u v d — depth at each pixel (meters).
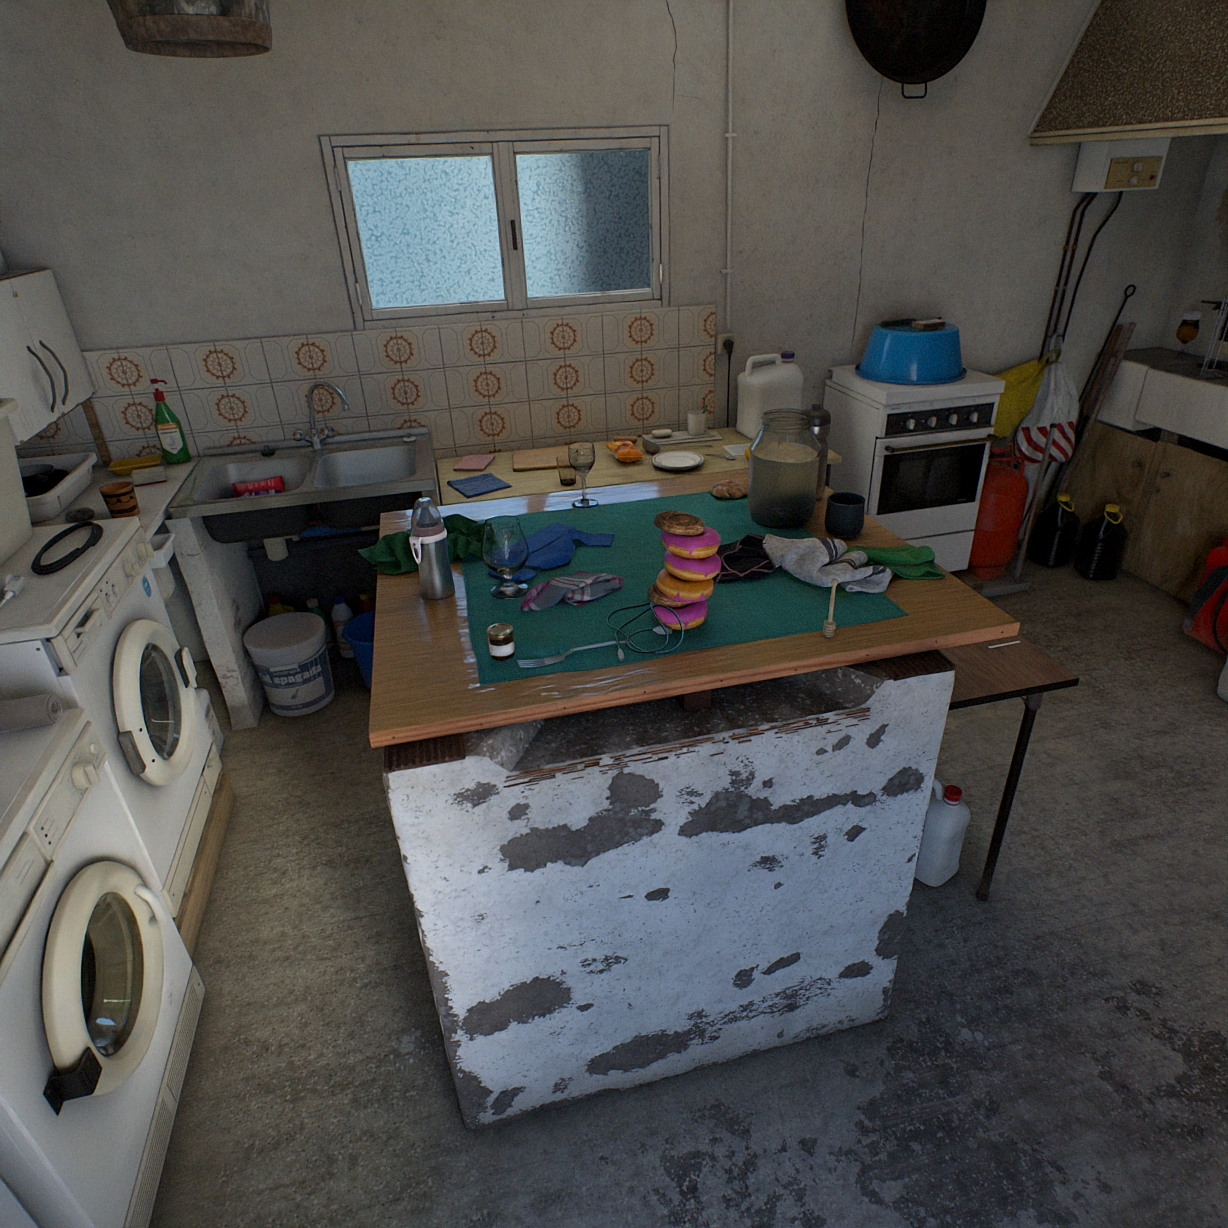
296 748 2.731
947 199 3.133
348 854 2.289
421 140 2.615
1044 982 1.855
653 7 2.607
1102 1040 1.729
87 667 1.686
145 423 2.801
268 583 3.176
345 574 3.236
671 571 1.391
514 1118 1.623
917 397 2.943
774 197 2.972
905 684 1.327
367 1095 1.681
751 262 3.062
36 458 2.647
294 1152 1.587
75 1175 1.266
